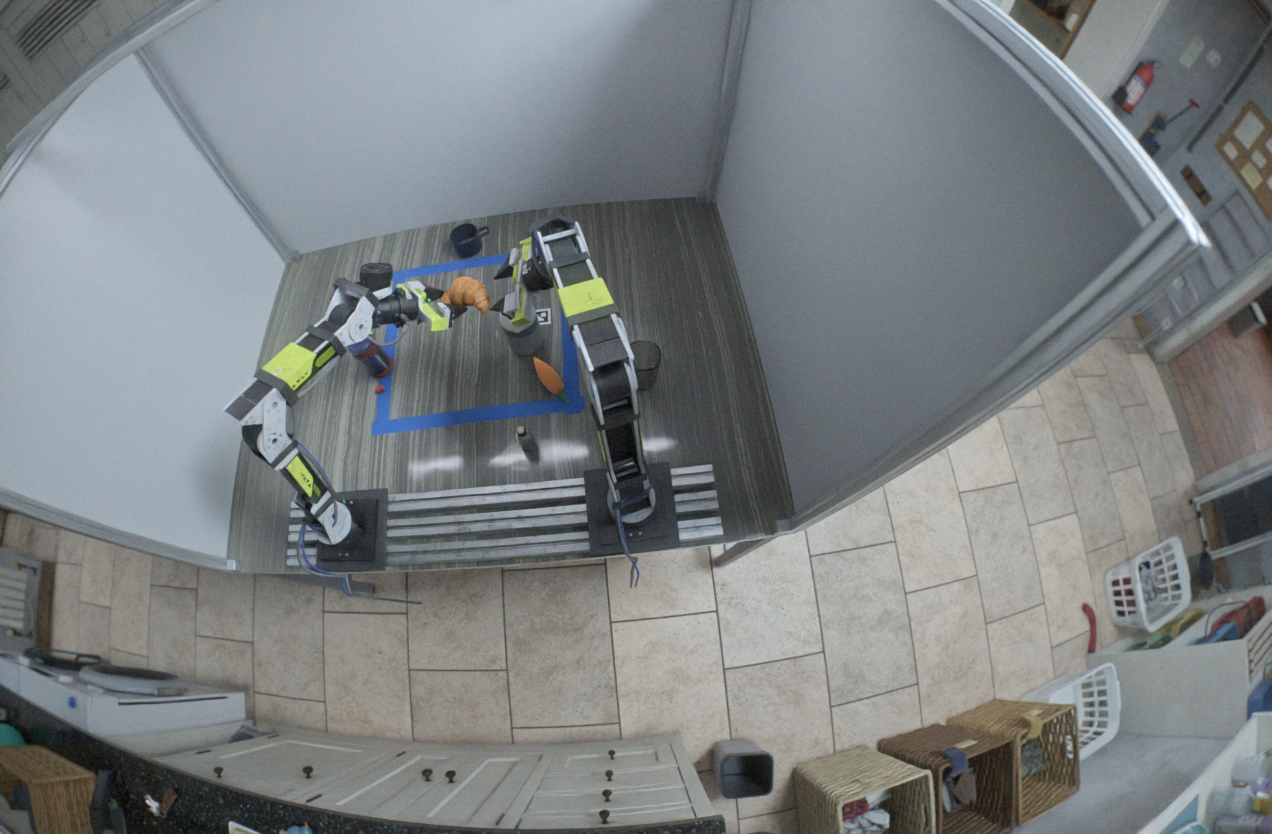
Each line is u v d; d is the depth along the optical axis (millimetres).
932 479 1889
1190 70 987
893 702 1556
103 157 562
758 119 935
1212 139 1200
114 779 647
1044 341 314
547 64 950
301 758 1148
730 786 1360
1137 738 1087
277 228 1242
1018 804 995
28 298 438
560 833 719
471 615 1715
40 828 364
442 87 959
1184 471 1848
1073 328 279
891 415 629
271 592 1722
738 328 1227
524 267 855
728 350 1202
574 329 657
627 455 866
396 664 1637
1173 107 1256
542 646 1676
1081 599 1641
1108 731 1213
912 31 393
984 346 423
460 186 1265
